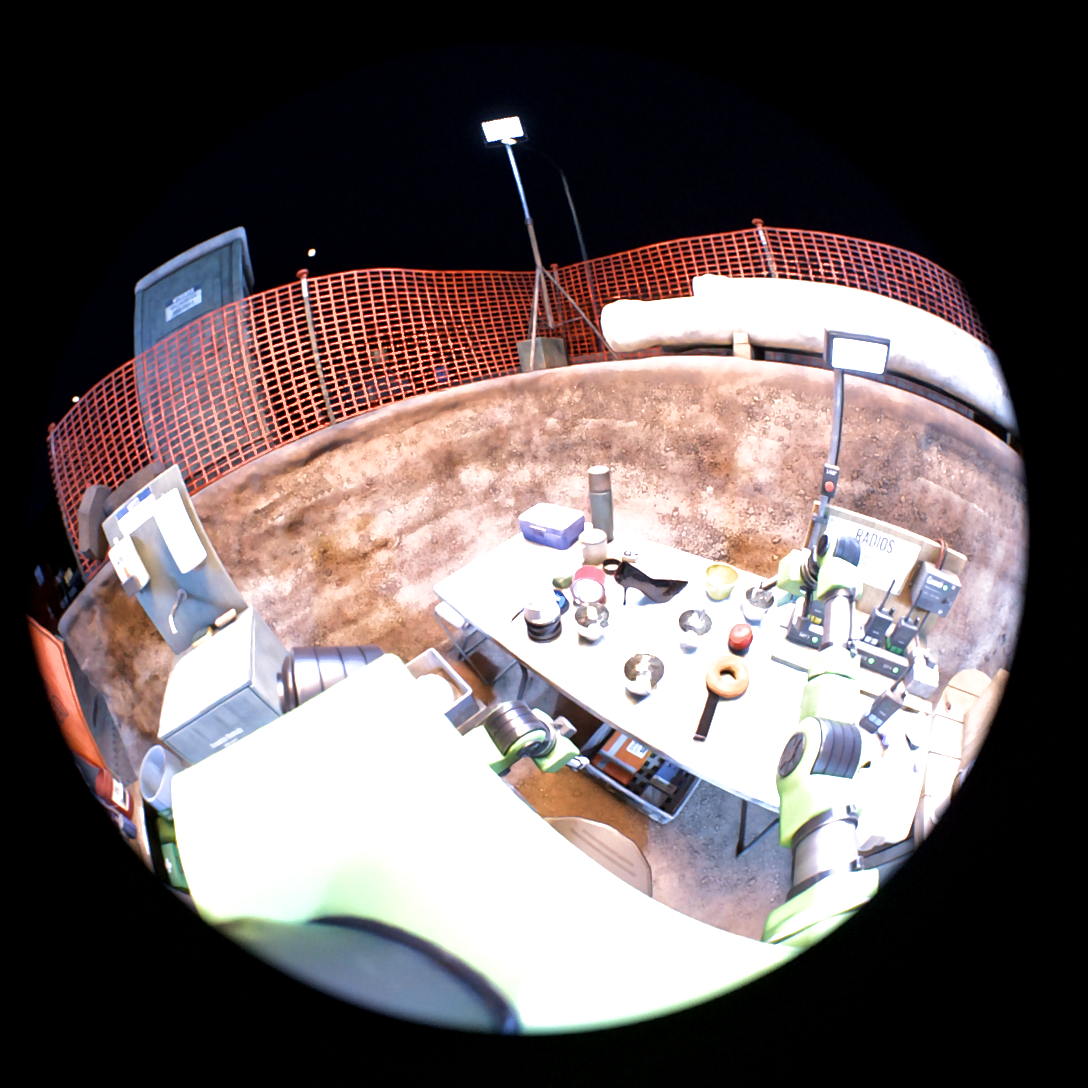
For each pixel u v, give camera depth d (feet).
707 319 3.703
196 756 1.126
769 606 1.946
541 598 2.281
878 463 2.034
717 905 0.988
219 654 2.075
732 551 3.948
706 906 1.042
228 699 1.480
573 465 6.153
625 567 2.313
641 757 2.992
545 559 3.376
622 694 1.823
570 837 1.932
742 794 1.005
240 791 0.198
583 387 5.310
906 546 1.063
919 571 0.955
